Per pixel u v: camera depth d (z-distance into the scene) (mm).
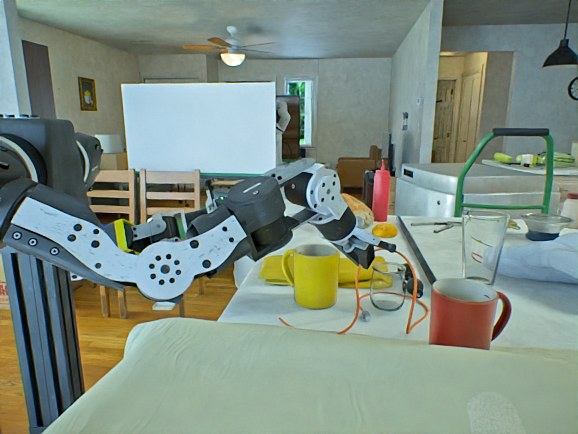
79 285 3188
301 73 7924
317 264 714
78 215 420
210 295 3053
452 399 264
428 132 4391
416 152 4675
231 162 3451
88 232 415
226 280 3346
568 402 251
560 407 248
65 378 604
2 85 2969
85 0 4186
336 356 306
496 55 6312
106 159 5420
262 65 7996
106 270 412
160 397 265
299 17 4820
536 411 248
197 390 273
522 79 5245
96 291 3117
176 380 281
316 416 249
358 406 258
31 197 409
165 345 318
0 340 2410
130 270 420
